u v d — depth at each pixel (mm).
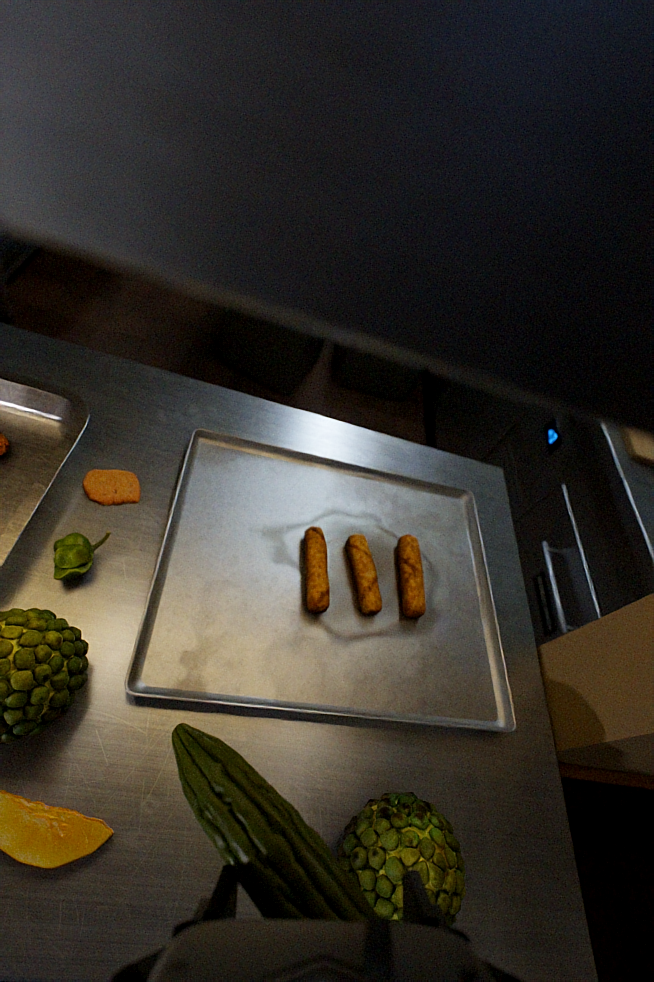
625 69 51
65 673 369
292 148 59
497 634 577
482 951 409
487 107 54
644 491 1009
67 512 514
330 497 632
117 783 396
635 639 478
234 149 60
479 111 55
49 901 346
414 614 552
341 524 613
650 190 60
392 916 339
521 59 51
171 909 363
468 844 452
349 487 653
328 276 72
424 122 56
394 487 679
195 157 61
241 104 56
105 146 61
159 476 574
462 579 623
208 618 493
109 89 56
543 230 64
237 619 501
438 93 54
